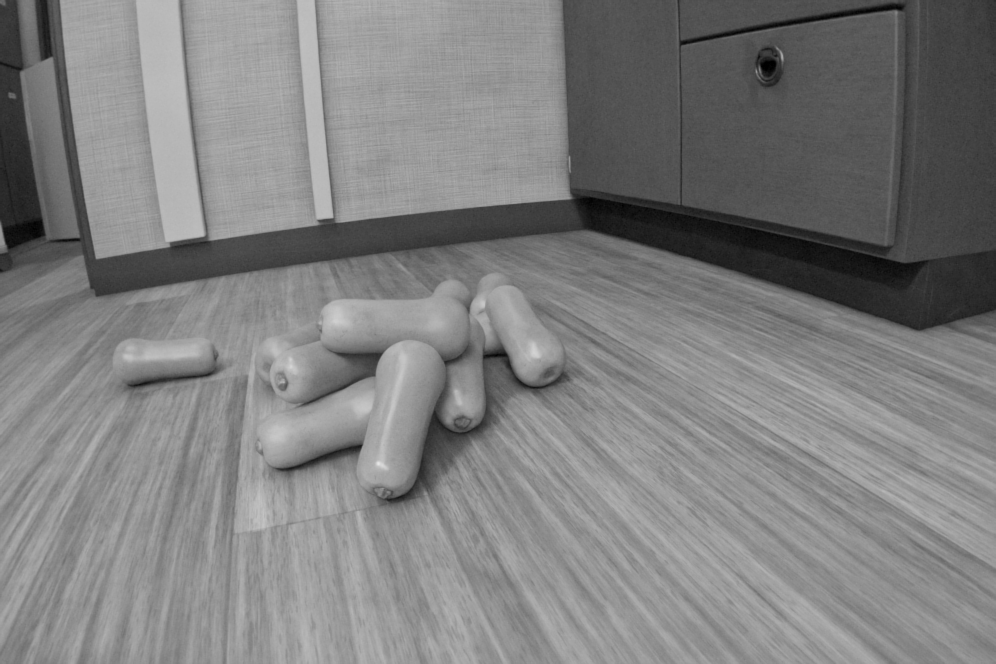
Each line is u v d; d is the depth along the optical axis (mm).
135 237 1219
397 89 1333
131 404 634
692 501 423
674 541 382
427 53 1330
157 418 596
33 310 1145
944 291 734
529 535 399
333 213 1368
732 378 627
